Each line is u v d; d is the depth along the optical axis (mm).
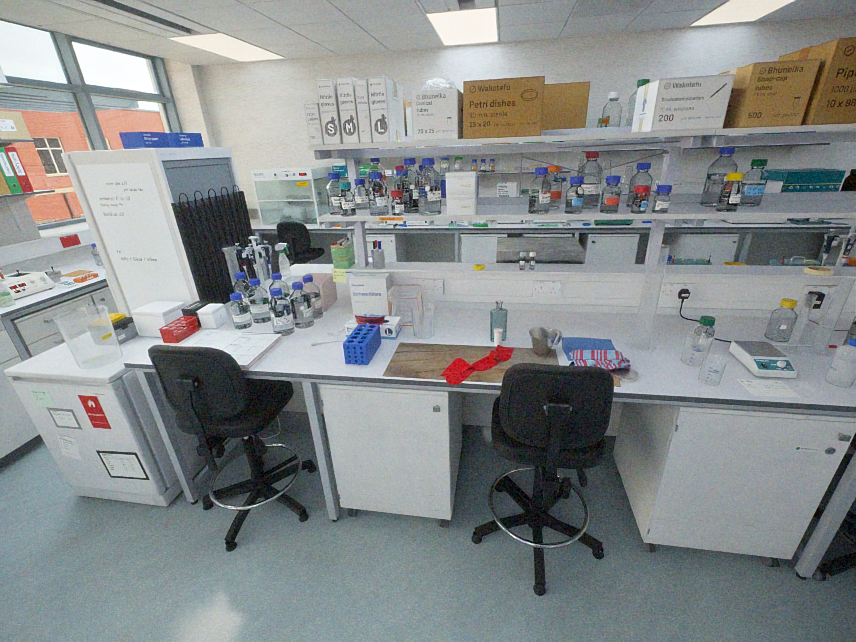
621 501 2065
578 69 4175
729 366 1545
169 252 2139
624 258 4200
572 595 1647
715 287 1927
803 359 1574
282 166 5104
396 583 1718
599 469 2271
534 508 1834
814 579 1667
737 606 1587
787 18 3718
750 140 1694
